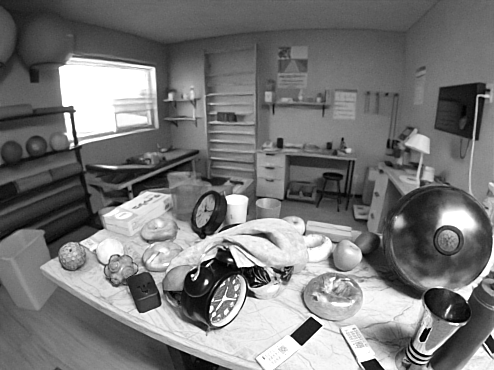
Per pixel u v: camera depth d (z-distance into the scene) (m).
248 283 0.424
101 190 2.740
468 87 1.156
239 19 2.589
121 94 2.908
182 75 3.692
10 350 0.960
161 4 2.020
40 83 1.880
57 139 1.931
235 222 0.695
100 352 1.110
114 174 2.921
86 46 2.281
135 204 0.773
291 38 2.980
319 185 3.507
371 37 2.631
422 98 2.078
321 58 2.940
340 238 0.620
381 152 3.051
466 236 0.324
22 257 1.224
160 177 3.703
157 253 0.536
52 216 2.196
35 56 1.483
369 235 0.564
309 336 0.349
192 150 3.825
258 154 3.128
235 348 0.342
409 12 1.872
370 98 2.889
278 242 0.372
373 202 2.262
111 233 0.680
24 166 1.860
